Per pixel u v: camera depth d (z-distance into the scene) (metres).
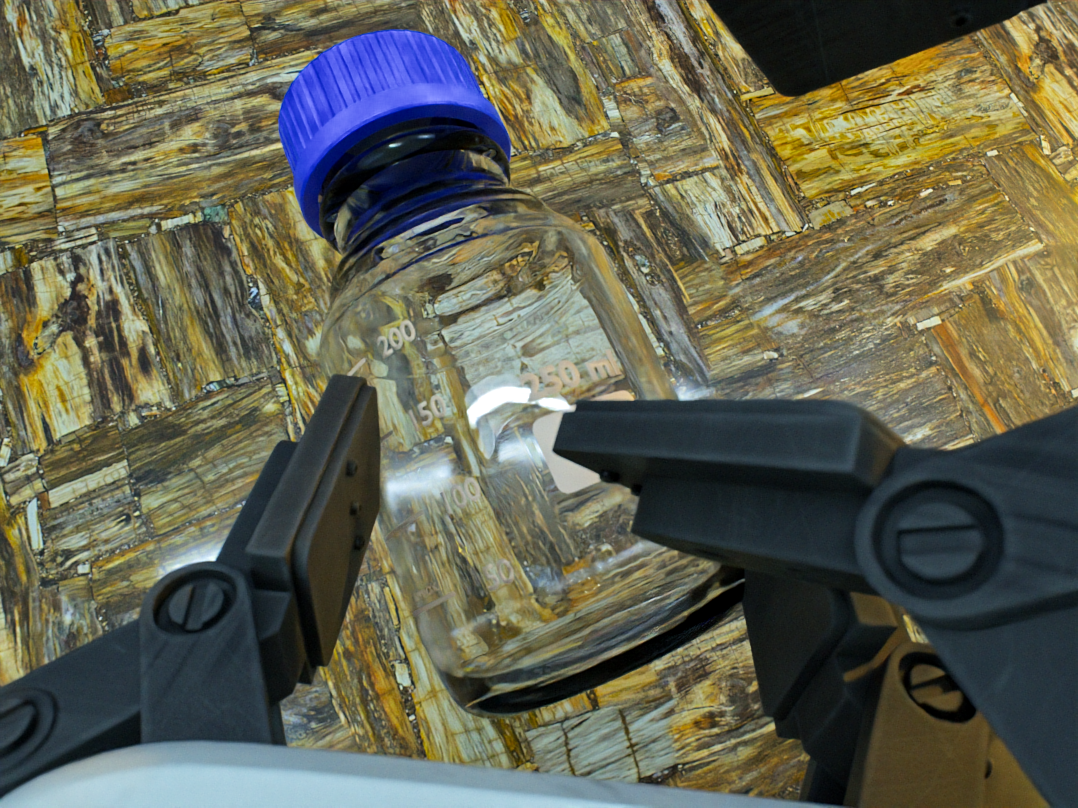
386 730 0.303
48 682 0.078
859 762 0.077
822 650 0.093
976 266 0.393
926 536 0.054
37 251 0.358
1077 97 0.435
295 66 0.402
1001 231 0.401
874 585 0.054
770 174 0.402
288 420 0.341
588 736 0.308
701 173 0.399
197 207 0.371
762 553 0.068
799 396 0.362
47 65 0.392
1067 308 0.389
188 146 0.382
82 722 0.075
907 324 0.379
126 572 0.315
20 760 0.071
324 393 0.110
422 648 0.314
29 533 0.317
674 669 0.318
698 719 0.313
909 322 0.380
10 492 0.322
